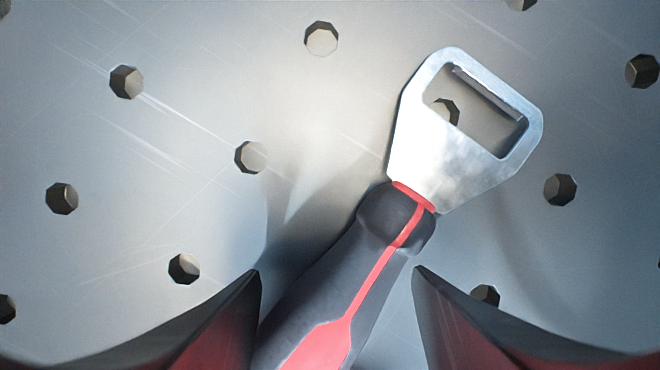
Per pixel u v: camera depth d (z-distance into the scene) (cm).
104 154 15.7
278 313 13.9
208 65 15.4
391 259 13.7
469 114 15.5
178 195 15.9
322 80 15.4
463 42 15.2
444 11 15.1
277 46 15.3
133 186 15.9
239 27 15.2
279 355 13.2
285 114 15.6
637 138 15.6
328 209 16.0
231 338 11.1
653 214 16.0
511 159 14.6
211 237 16.1
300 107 15.5
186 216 16.0
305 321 13.3
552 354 6.6
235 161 16.0
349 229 14.6
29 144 15.7
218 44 15.3
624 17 15.1
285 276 16.3
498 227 16.0
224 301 10.8
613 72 15.4
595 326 16.5
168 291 16.3
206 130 15.6
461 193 14.6
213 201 15.9
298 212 16.0
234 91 15.5
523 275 16.3
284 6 15.1
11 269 16.2
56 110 15.5
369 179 15.8
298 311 13.5
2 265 16.2
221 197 15.9
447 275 16.3
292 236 16.1
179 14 15.1
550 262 16.2
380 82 15.4
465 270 16.2
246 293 12.6
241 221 16.0
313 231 16.1
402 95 14.3
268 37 15.2
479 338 8.6
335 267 13.7
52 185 15.9
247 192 15.9
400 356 16.7
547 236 16.1
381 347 16.6
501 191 15.9
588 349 7.0
